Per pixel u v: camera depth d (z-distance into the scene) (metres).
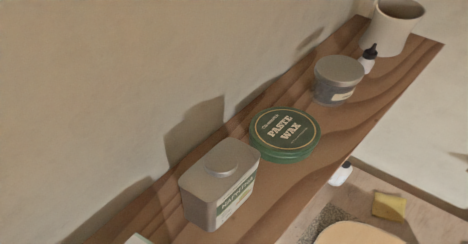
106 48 0.335
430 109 1.118
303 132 0.605
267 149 0.585
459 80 0.997
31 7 0.258
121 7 0.319
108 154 0.444
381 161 1.425
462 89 1.012
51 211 0.427
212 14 0.431
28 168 0.354
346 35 0.840
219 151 0.459
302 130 0.608
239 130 0.661
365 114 0.692
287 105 0.702
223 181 0.451
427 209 1.306
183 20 0.396
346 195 1.332
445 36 0.931
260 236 0.540
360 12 0.926
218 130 0.660
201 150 0.632
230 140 0.493
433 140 1.201
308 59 0.786
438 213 1.298
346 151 0.638
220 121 0.656
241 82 0.621
